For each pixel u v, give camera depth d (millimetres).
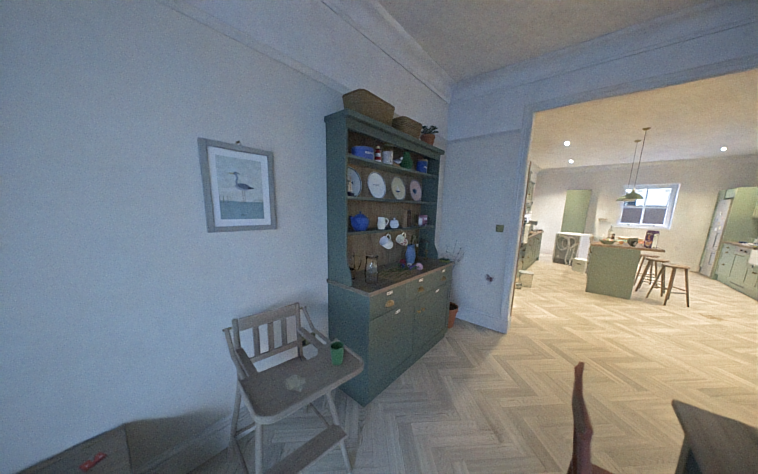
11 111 785
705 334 2986
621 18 1796
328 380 998
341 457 1405
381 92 2066
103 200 959
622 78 2030
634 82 1972
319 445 1180
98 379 1015
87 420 1006
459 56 2292
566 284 4912
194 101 1132
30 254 848
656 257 4755
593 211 7585
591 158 6400
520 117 2531
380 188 2132
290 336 1700
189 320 1232
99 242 966
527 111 2467
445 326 2660
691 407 890
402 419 1669
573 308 3688
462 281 3163
